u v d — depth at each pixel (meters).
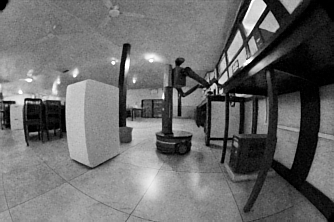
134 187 0.699
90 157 0.868
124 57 3.015
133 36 2.536
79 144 0.860
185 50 2.937
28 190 0.256
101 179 0.735
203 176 0.851
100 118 1.025
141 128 3.707
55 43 1.860
